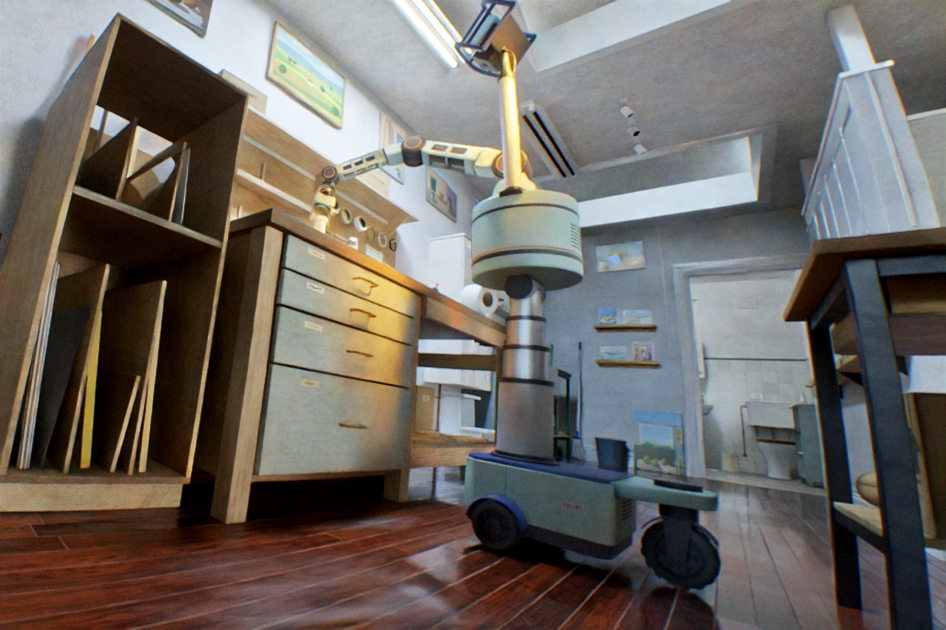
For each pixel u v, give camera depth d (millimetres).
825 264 701
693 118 2762
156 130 1714
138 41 1237
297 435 1216
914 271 592
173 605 634
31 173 1542
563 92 2820
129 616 584
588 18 2485
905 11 1716
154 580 706
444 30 2461
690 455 3657
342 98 2904
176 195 1312
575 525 981
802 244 3394
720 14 2010
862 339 623
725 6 1951
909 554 523
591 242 4844
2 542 740
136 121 1225
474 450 1994
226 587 720
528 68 2670
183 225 1524
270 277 1237
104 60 1114
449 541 1127
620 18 2334
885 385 590
